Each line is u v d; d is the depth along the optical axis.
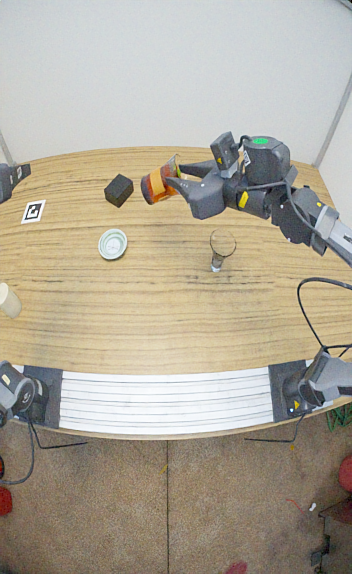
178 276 0.705
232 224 0.796
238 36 0.590
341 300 0.694
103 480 1.069
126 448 1.153
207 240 0.763
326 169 0.920
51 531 0.895
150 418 0.508
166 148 0.957
